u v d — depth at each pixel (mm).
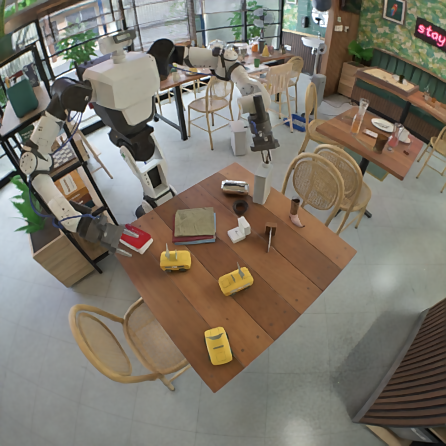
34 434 970
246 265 944
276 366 1350
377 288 1609
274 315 818
